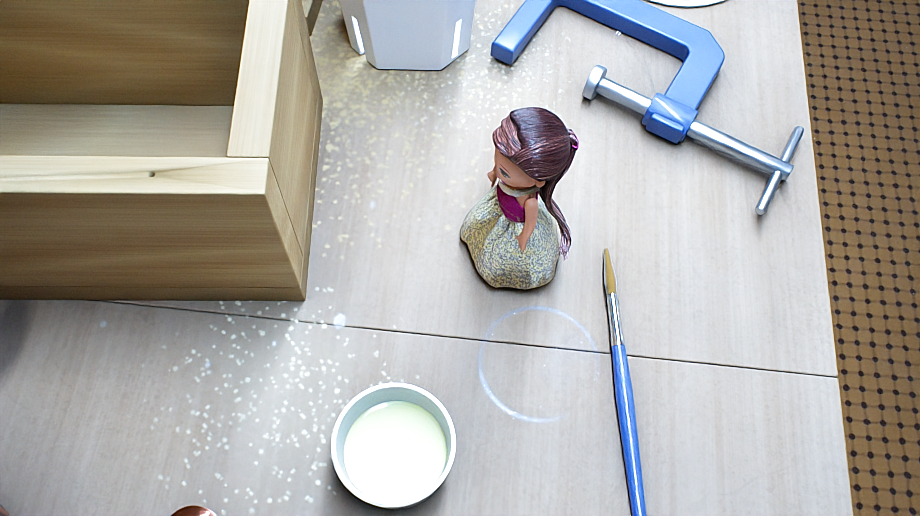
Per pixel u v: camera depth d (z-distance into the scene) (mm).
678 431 426
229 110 488
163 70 459
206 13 418
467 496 409
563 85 524
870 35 1714
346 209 481
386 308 453
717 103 520
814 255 473
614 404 431
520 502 408
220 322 448
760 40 544
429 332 448
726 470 417
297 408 427
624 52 537
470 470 415
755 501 410
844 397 1362
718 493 412
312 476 412
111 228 375
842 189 1544
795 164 501
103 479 409
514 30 521
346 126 507
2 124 481
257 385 432
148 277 425
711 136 490
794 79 530
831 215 1518
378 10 472
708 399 434
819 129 1604
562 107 517
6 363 435
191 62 453
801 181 495
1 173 350
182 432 421
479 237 451
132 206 357
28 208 358
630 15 532
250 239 386
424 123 509
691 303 458
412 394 402
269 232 379
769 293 462
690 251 473
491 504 407
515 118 369
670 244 475
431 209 482
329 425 424
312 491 409
